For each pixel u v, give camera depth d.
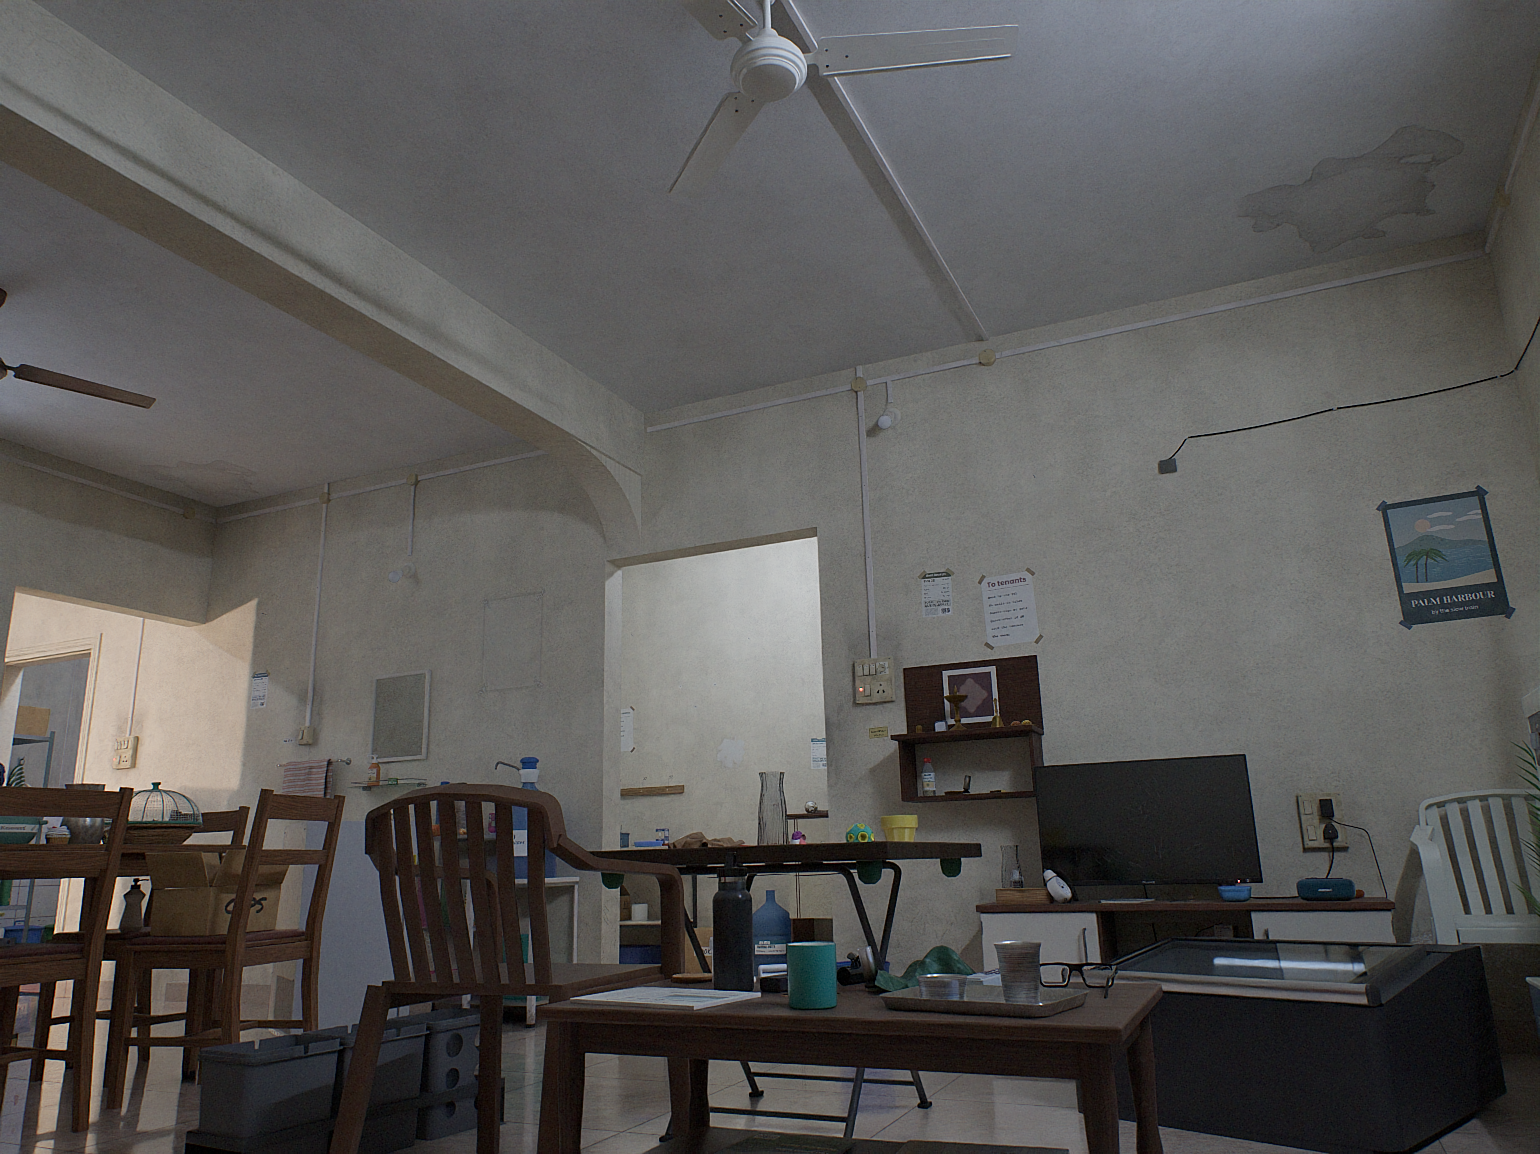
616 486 5.215
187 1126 2.941
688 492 5.259
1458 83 3.256
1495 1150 2.375
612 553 5.369
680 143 3.432
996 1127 2.695
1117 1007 1.646
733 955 1.964
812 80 3.171
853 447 4.936
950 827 4.377
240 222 3.323
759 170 3.577
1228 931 3.714
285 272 3.486
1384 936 3.346
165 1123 2.984
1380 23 3.010
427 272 4.091
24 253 3.937
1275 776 3.926
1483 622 3.760
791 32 2.986
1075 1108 2.874
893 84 3.196
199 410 5.297
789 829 6.466
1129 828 3.895
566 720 5.268
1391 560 3.920
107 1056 3.548
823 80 3.172
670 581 7.617
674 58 3.070
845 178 3.631
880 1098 3.057
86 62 2.924
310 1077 2.454
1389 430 4.017
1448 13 2.981
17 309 4.320
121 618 6.847
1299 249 4.134
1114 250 4.107
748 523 5.080
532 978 2.236
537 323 4.540
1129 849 3.880
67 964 2.977
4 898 7.266
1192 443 4.307
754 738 7.082
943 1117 2.813
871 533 4.805
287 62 3.046
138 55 3.006
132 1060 4.040
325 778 5.794
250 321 4.461
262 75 3.093
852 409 4.981
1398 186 3.756
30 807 2.883
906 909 4.379
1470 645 3.761
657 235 3.930
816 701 6.955
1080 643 4.320
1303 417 4.153
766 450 5.126
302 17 2.888
